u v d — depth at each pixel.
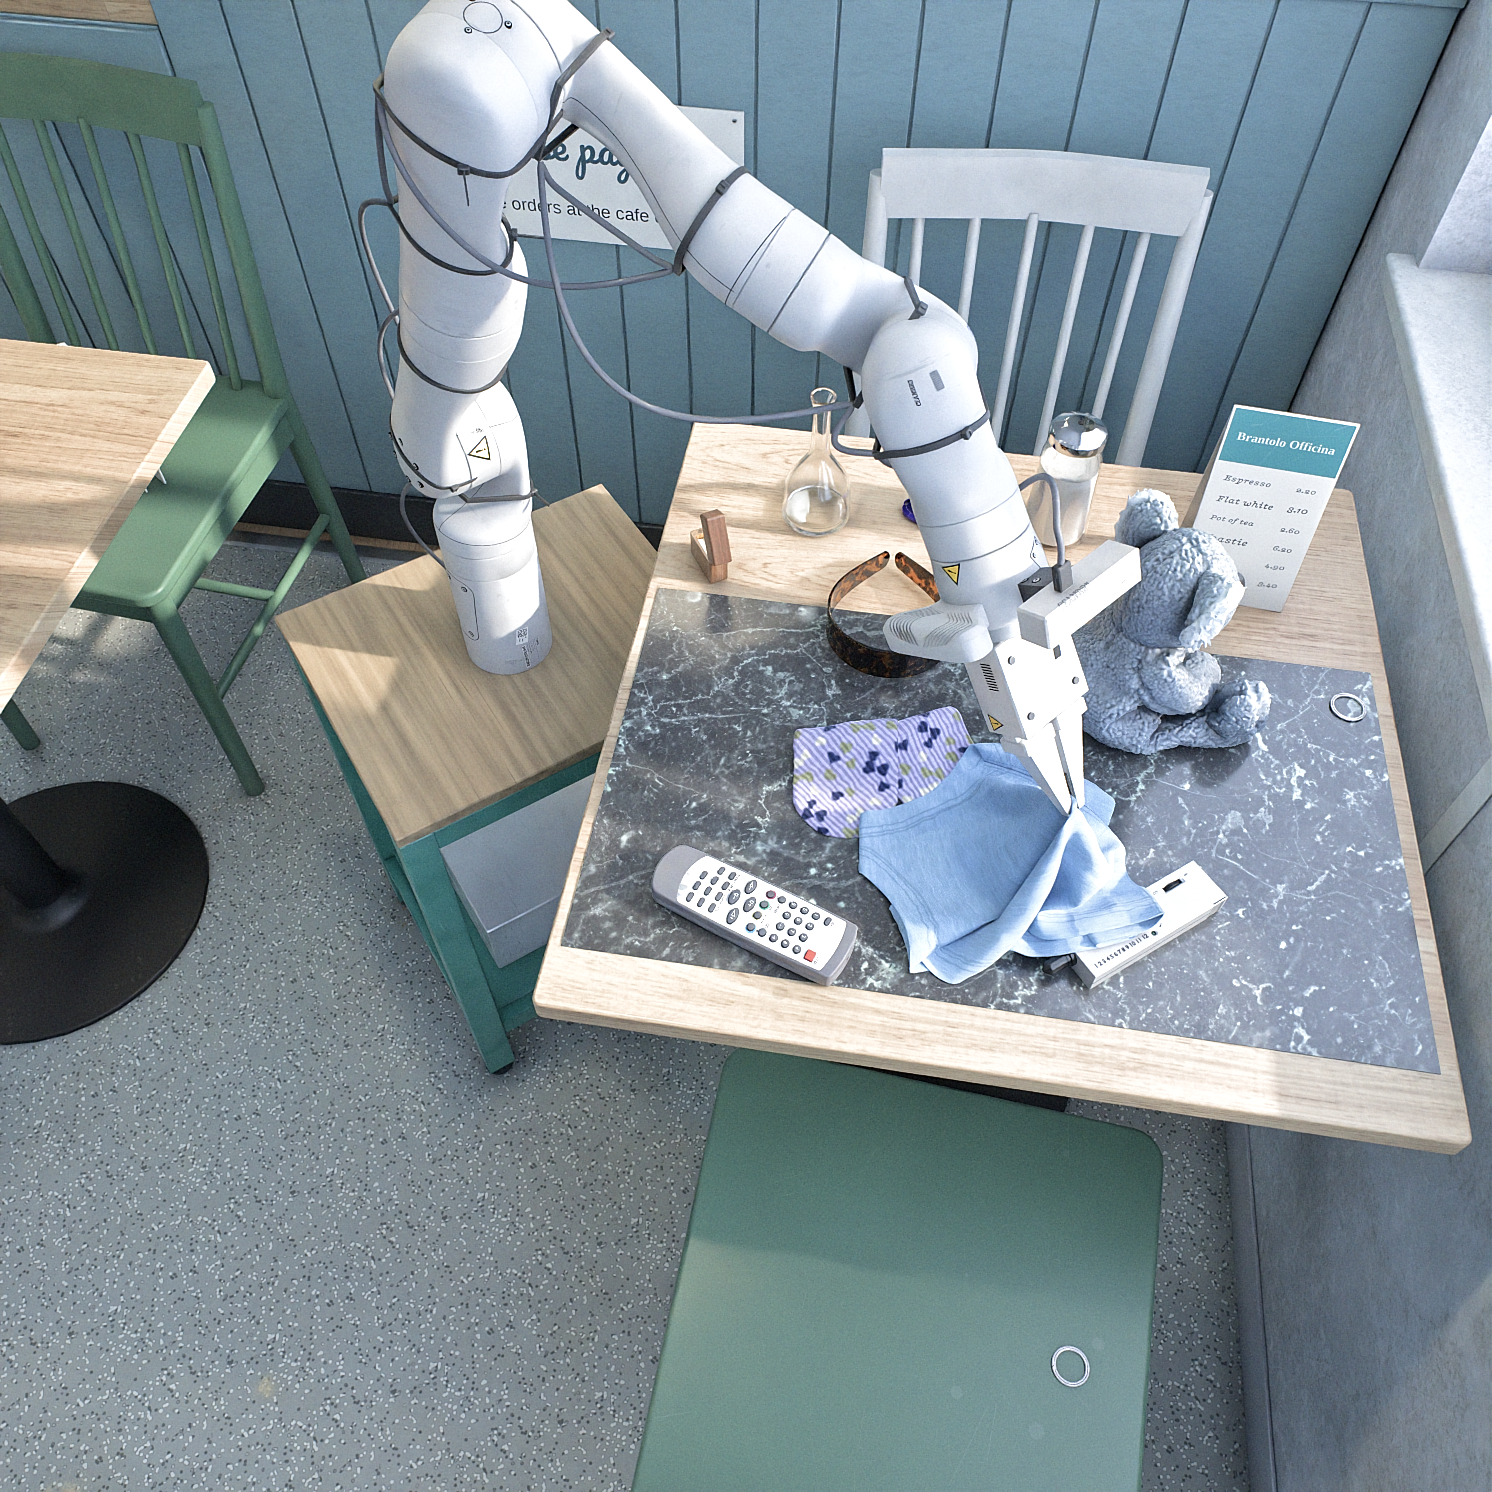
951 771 1.098
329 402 2.080
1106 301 1.722
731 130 1.605
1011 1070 0.944
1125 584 0.807
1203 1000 0.978
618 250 1.776
